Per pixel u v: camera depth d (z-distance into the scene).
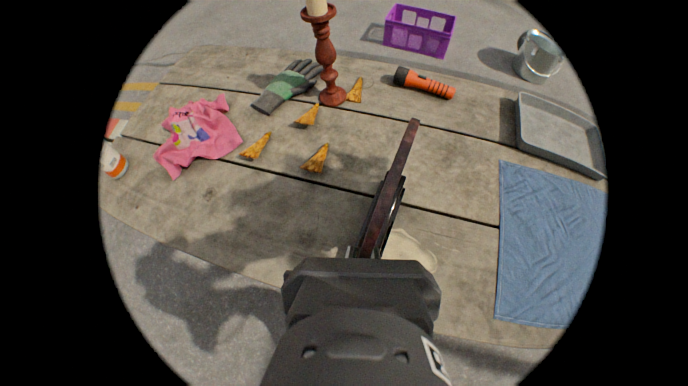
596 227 0.432
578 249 0.413
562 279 0.389
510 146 0.536
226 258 0.421
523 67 1.760
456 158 0.514
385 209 0.184
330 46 0.454
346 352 0.072
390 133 0.546
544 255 0.412
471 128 0.551
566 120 0.562
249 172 0.503
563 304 0.368
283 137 0.545
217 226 0.448
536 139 0.534
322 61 0.474
